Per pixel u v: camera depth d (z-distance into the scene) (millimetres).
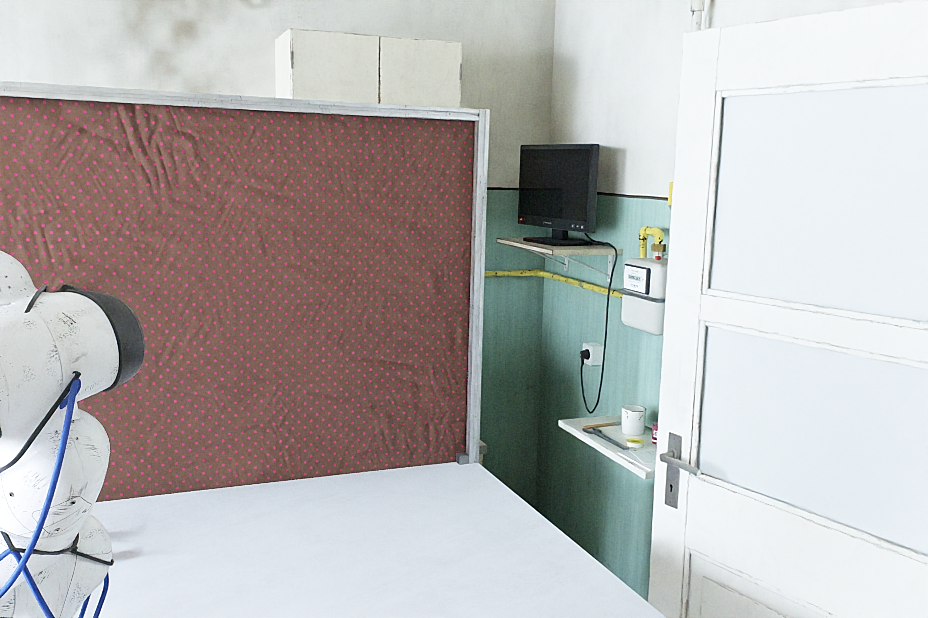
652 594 2256
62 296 903
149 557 1871
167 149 2097
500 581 1799
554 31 3246
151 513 2100
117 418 2148
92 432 882
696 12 2354
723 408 2056
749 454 2007
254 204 2191
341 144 2250
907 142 1673
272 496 2221
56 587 1037
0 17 2619
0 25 2622
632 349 2808
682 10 2509
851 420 1802
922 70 1626
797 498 1916
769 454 1965
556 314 3299
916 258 1674
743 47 1926
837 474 1836
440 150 2352
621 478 2898
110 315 900
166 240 2127
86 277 2074
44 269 2038
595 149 2751
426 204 2360
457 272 2425
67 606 1052
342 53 2687
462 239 2415
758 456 1988
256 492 2245
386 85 2750
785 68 1847
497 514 2143
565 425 2736
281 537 1982
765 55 1883
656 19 2631
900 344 1692
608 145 2909
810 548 1880
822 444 1858
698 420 2102
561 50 3198
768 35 1875
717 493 2066
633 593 1766
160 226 2117
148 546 1923
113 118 2044
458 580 1798
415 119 2313
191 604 1679
